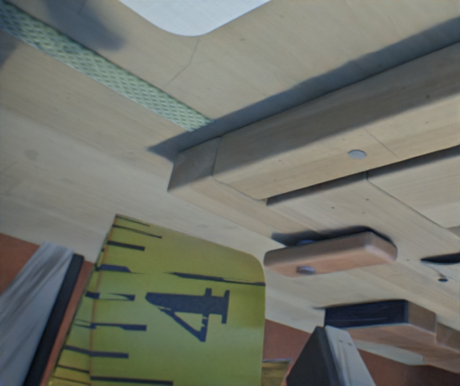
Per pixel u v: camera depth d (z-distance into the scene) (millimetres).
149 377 66
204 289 69
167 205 308
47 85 214
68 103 224
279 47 181
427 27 166
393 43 173
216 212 254
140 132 239
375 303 439
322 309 478
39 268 87
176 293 68
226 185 229
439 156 189
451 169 192
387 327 430
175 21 171
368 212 231
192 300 68
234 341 67
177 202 303
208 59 190
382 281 320
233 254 77
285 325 597
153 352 66
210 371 66
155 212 319
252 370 66
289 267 271
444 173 195
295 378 109
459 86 160
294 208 236
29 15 178
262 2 160
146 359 66
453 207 219
